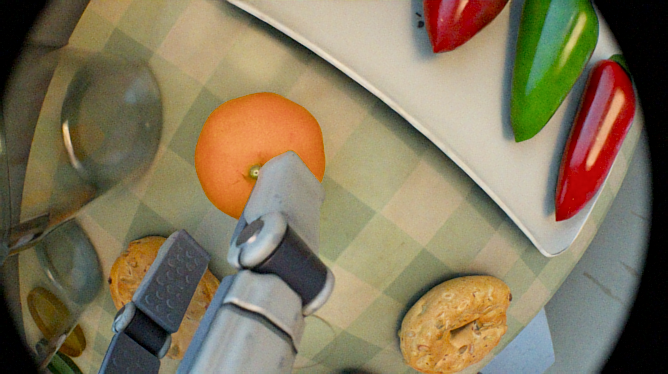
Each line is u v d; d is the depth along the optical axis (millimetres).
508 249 187
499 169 165
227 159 108
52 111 141
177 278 85
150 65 141
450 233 180
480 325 185
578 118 139
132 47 137
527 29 120
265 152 110
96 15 126
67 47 129
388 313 196
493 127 158
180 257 90
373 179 167
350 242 178
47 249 172
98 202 163
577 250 195
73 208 163
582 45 100
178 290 83
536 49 119
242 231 51
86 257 175
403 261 184
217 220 170
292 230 50
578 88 150
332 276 53
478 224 179
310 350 203
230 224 171
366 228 175
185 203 166
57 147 149
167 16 133
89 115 146
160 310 72
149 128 152
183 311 80
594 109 127
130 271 155
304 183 75
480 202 174
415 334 175
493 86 150
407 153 163
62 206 162
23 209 160
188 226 171
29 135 148
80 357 213
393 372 217
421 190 170
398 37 142
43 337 207
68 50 130
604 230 868
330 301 190
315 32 139
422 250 182
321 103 154
